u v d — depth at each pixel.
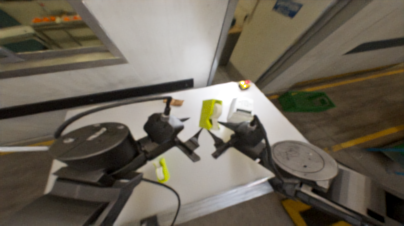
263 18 1.128
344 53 1.129
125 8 0.400
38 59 0.552
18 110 0.754
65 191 0.094
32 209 0.083
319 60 1.150
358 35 0.892
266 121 0.682
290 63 1.064
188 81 0.907
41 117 0.933
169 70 0.760
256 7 1.163
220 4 0.459
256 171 0.532
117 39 0.493
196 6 0.446
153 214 0.441
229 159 0.559
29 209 0.083
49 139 1.347
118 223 0.427
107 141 0.096
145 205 0.457
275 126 0.664
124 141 0.102
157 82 0.854
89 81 0.685
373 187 0.123
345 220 0.243
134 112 0.700
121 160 0.108
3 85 0.574
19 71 0.521
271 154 0.132
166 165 0.540
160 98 0.089
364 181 0.127
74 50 0.568
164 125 0.125
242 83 0.787
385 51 1.417
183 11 0.451
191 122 0.669
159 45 0.568
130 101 0.083
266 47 1.195
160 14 0.443
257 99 0.775
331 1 0.686
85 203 0.092
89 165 0.089
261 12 1.129
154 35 0.515
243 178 0.516
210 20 0.510
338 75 1.925
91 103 0.878
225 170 0.532
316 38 0.837
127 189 0.108
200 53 0.682
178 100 0.740
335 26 0.733
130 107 0.720
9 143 1.232
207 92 0.803
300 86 2.007
